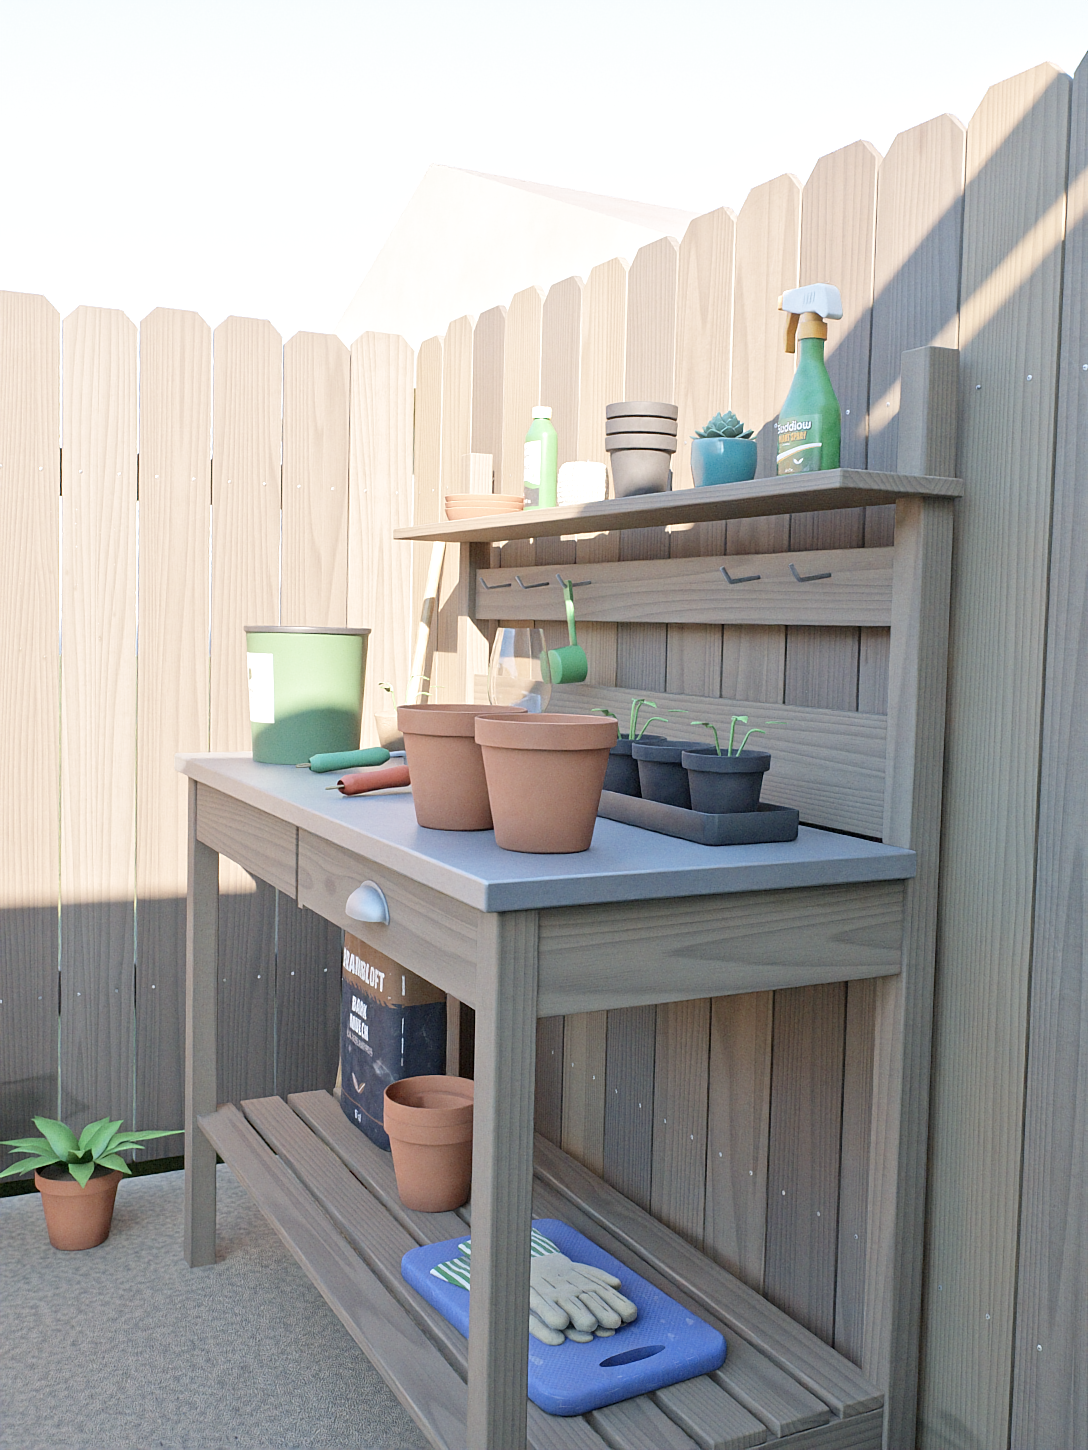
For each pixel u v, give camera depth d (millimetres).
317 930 2910
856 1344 1699
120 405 2661
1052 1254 1427
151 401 2687
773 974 1450
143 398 2680
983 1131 1511
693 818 1518
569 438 2331
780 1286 1833
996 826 1491
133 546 2689
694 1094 2011
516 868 1337
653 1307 1682
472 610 2548
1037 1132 1444
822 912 1474
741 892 1424
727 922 1419
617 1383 1519
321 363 2835
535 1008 1317
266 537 2807
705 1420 1495
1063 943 1412
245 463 2778
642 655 2129
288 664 2207
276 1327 2197
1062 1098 1414
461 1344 1640
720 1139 1953
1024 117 1450
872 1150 1573
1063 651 1409
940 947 1567
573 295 2315
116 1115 2744
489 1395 1322
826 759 1664
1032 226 1441
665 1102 2080
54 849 2658
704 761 1531
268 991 2870
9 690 2603
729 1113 1933
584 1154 2302
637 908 1368
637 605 2045
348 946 2356
